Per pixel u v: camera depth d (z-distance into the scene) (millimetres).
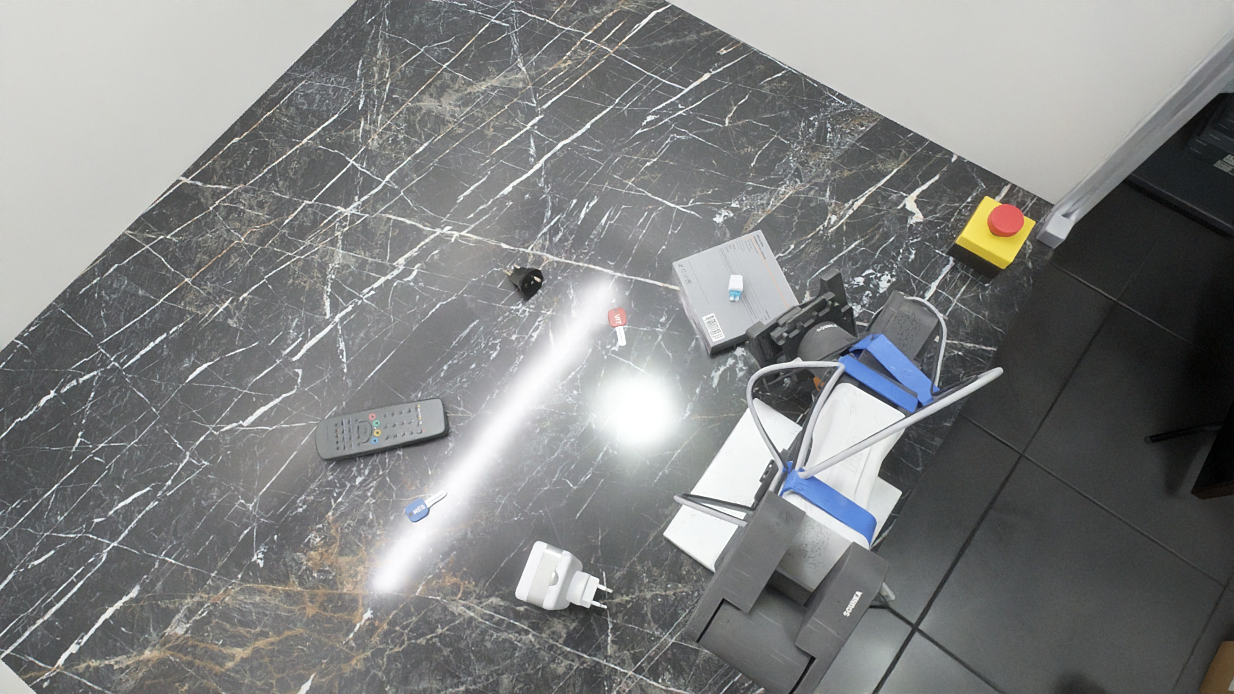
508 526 896
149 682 855
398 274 1009
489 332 978
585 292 991
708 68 1100
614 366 957
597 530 891
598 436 928
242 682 851
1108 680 1502
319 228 1036
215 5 974
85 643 871
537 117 1083
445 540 894
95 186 974
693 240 1011
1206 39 726
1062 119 892
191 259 1027
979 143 998
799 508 505
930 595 1563
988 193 1018
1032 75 868
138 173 1014
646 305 982
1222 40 708
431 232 1028
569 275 1000
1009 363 1718
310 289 1007
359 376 964
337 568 888
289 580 885
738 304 946
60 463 941
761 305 945
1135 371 1702
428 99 1099
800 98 1078
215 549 900
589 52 1117
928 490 1632
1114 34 774
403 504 909
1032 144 948
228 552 898
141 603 883
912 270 985
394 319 988
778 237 1008
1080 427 1665
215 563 895
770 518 494
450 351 971
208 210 1051
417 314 989
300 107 1102
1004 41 854
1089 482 1626
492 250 1016
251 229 1039
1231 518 1593
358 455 920
